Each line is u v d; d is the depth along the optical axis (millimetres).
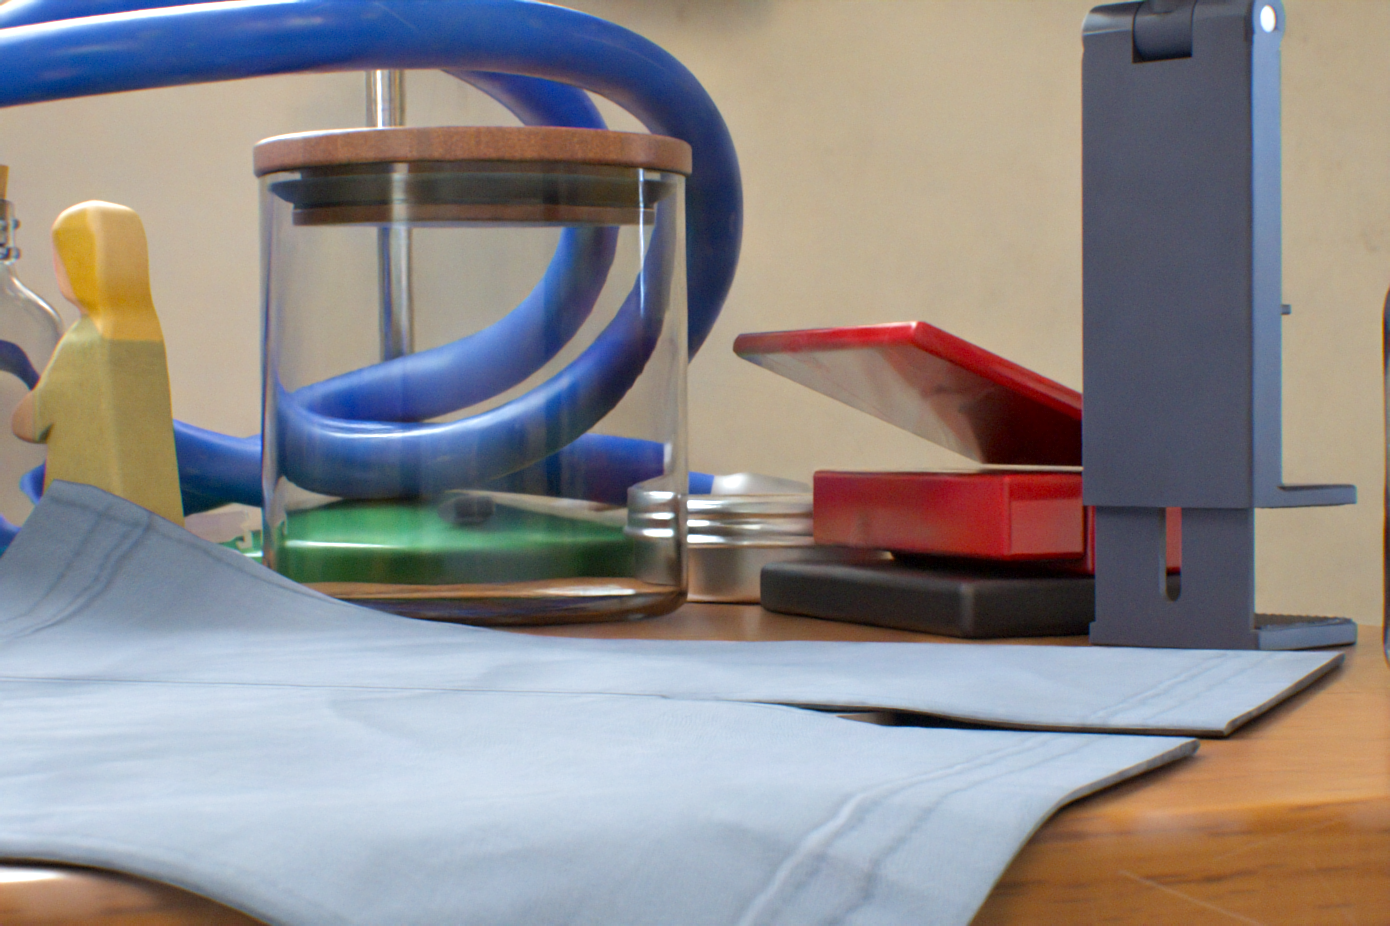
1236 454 607
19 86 694
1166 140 617
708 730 427
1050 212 1174
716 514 783
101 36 687
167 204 1049
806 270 1137
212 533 835
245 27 684
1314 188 1217
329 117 1070
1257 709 471
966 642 646
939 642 646
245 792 368
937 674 534
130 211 650
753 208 1129
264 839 330
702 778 379
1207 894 369
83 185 1039
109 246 640
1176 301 616
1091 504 631
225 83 1056
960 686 502
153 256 1048
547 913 327
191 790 369
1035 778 378
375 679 498
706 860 340
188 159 1052
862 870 342
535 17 708
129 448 638
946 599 659
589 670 513
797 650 592
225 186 1056
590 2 1104
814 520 751
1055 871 361
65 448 640
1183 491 616
